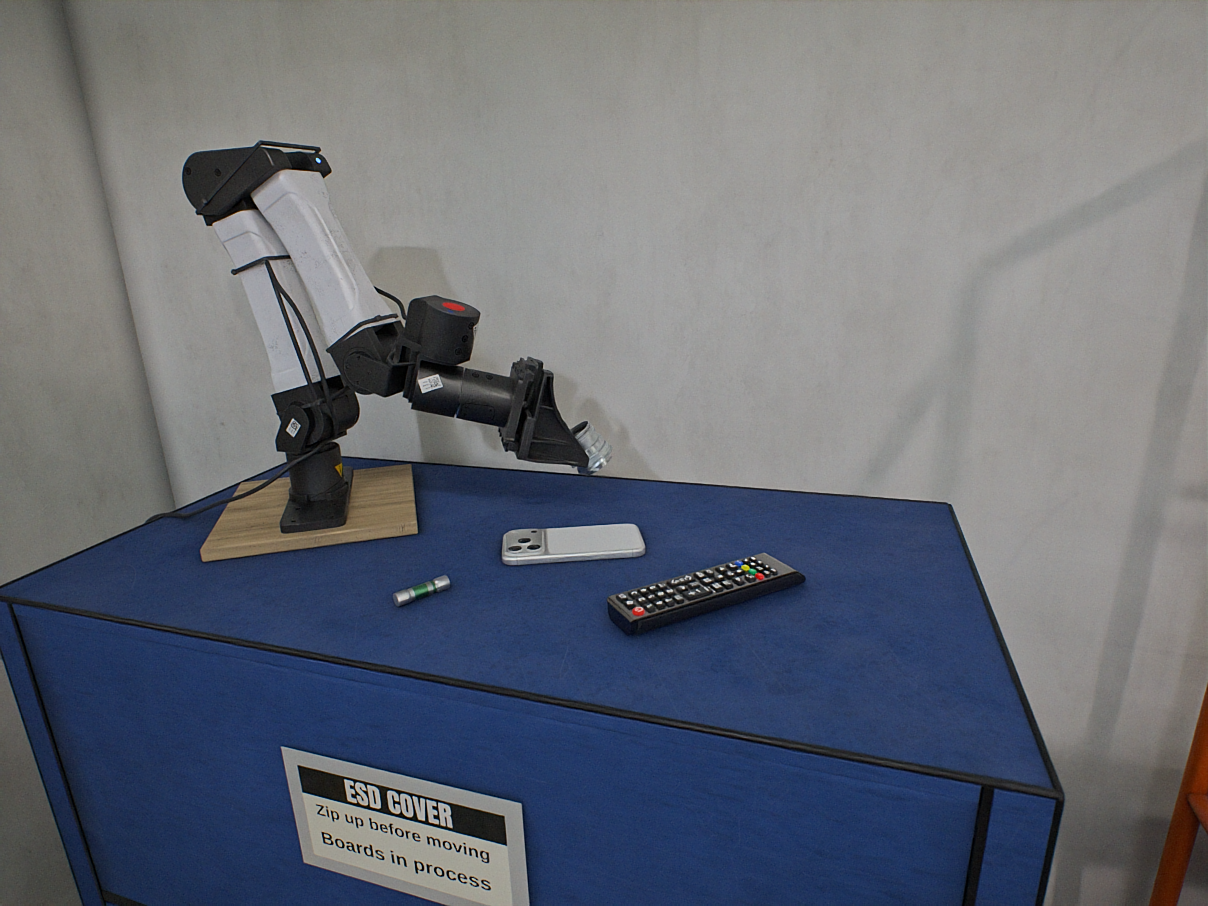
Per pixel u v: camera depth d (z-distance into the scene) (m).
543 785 0.544
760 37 0.820
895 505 0.845
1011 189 0.786
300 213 0.745
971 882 0.448
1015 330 0.825
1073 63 0.737
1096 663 0.906
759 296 0.905
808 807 0.471
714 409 0.968
